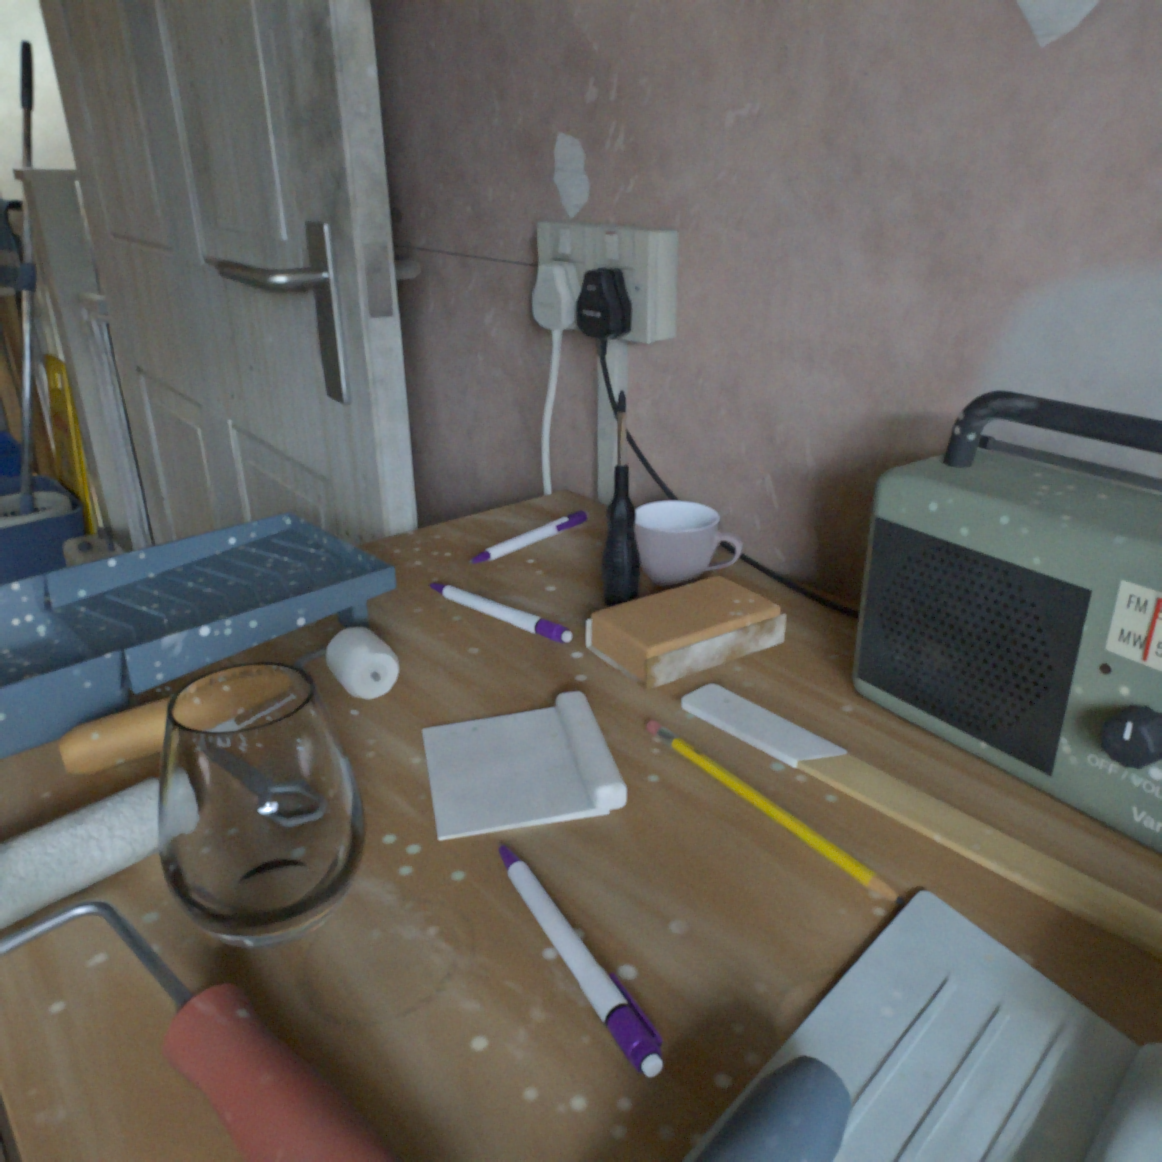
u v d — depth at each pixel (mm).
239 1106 319
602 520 876
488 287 999
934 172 604
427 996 390
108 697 567
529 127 885
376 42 1040
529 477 1033
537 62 854
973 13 563
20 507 2535
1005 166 571
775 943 414
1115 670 445
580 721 544
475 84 929
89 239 4926
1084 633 453
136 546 2622
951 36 576
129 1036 376
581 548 816
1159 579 420
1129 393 551
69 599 678
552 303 837
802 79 658
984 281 597
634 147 791
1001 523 475
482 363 1045
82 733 521
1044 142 551
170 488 1535
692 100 734
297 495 1084
